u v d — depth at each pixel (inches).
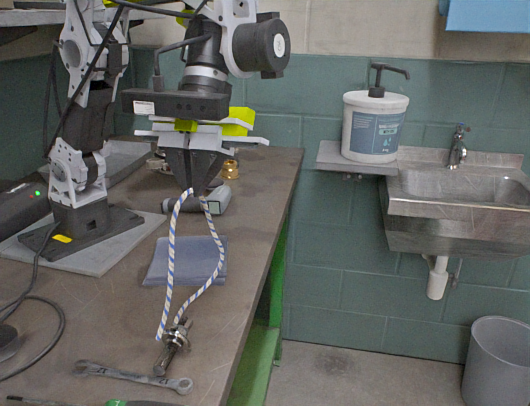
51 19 32.93
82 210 31.94
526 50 50.00
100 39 25.15
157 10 20.34
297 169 50.16
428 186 54.59
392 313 68.69
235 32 20.20
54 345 23.61
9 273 29.74
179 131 21.77
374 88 48.64
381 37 52.15
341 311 70.30
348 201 61.94
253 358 61.12
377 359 71.03
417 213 45.81
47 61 48.04
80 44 24.88
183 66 57.97
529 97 52.04
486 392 59.05
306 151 59.90
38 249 31.10
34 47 45.80
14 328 23.51
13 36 33.71
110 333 24.56
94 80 28.41
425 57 52.30
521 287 62.80
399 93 54.48
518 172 54.00
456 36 50.68
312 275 68.39
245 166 50.61
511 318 63.03
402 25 51.19
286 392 64.55
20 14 29.79
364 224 63.04
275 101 57.74
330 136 58.41
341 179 60.74
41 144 48.41
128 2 20.74
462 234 45.98
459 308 66.13
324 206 62.95
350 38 52.81
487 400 59.43
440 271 55.34
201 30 21.02
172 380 21.29
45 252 30.79
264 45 19.26
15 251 31.53
